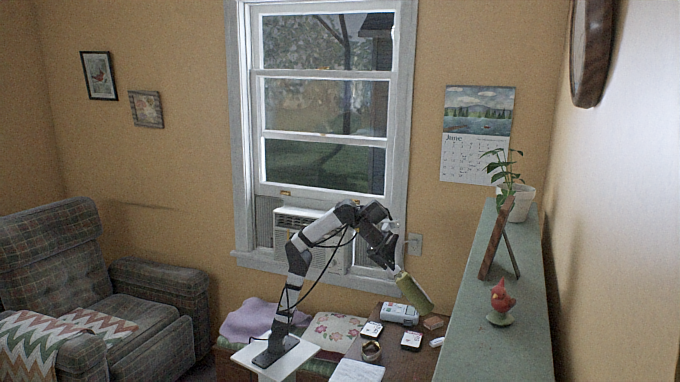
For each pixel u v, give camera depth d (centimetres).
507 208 97.7
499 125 187.6
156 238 279.0
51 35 270.4
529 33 177.2
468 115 191.0
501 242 126.1
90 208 252.7
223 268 264.8
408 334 172.6
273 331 157.8
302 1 212.2
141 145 265.3
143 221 279.6
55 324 199.7
